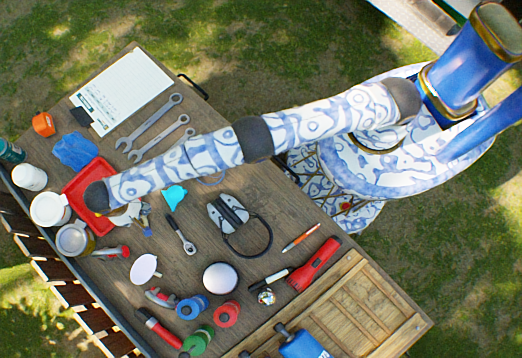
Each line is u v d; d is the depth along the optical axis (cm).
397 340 100.1
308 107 72.3
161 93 125.0
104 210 79.1
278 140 70.6
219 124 120.7
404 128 81.1
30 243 130.7
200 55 206.8
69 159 122.5
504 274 163.3
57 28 226.9
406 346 100.4
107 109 126.5
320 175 155.8
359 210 155.0
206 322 110.0
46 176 124.9
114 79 128.4
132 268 110.1
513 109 56.1
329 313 104.5
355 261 106.2
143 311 110.2
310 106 72.4
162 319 111.8
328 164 96.3
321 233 110.3
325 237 109.9
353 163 94.3
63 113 129.4
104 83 128.7
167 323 111.4
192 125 121.8
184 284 112.9
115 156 123.4
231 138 70.0
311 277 104.5
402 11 169.3
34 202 115.8
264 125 70.1
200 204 116.7
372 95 71.7
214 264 108.8
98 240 119.0
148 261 110.0
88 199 78.0
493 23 60.1
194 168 71.8
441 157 88.3
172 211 117.5
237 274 108.2
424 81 90.1
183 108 123.3
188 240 115.2
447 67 79.1
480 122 67.6
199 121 121.8
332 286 104.3
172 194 115.6
